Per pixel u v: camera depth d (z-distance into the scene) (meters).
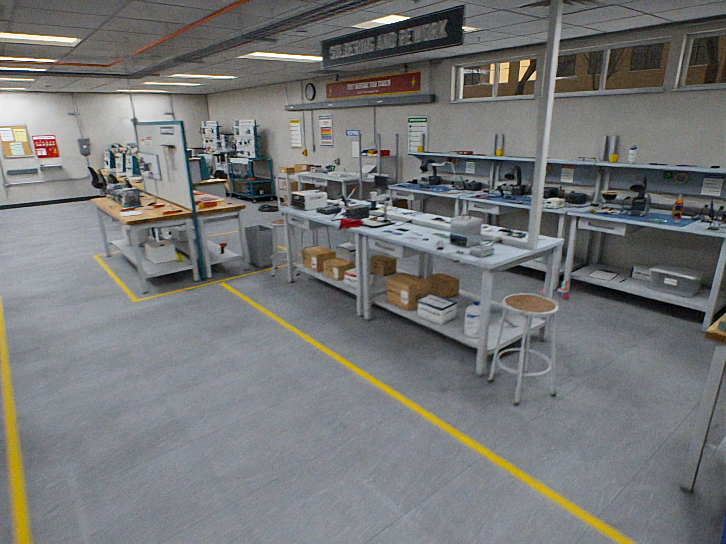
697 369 3.423
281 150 10.443
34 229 8.609
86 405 3.154
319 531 2.146
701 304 4.081
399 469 2.514
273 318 4.477
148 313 4.665
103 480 2.484
